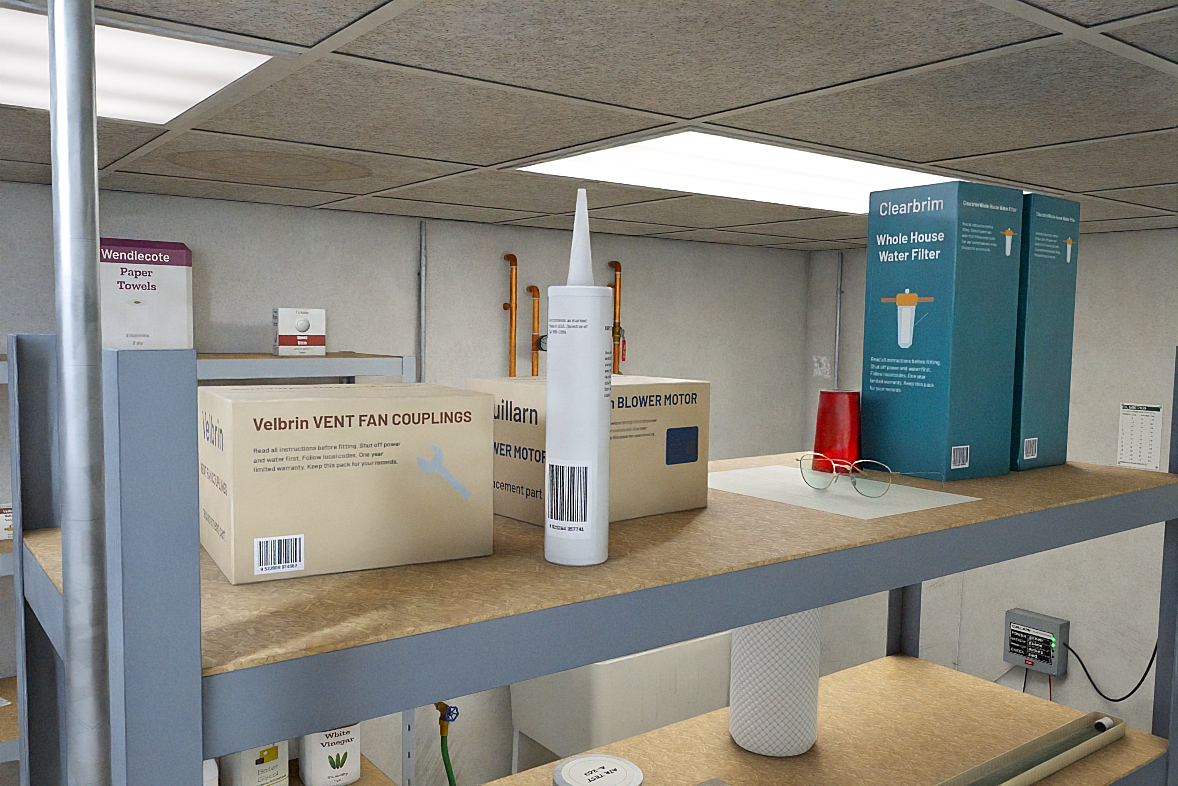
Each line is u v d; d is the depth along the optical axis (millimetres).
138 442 482
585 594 667
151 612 492
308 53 1160
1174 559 1288
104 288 2252
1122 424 3103
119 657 493
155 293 2324
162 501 491
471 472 757
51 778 868
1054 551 3298
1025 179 2057
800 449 4157
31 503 842
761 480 1171
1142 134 1556
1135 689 3034
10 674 2419
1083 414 3204
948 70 1201
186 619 502
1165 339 2995
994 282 1208
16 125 1644
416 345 3027
